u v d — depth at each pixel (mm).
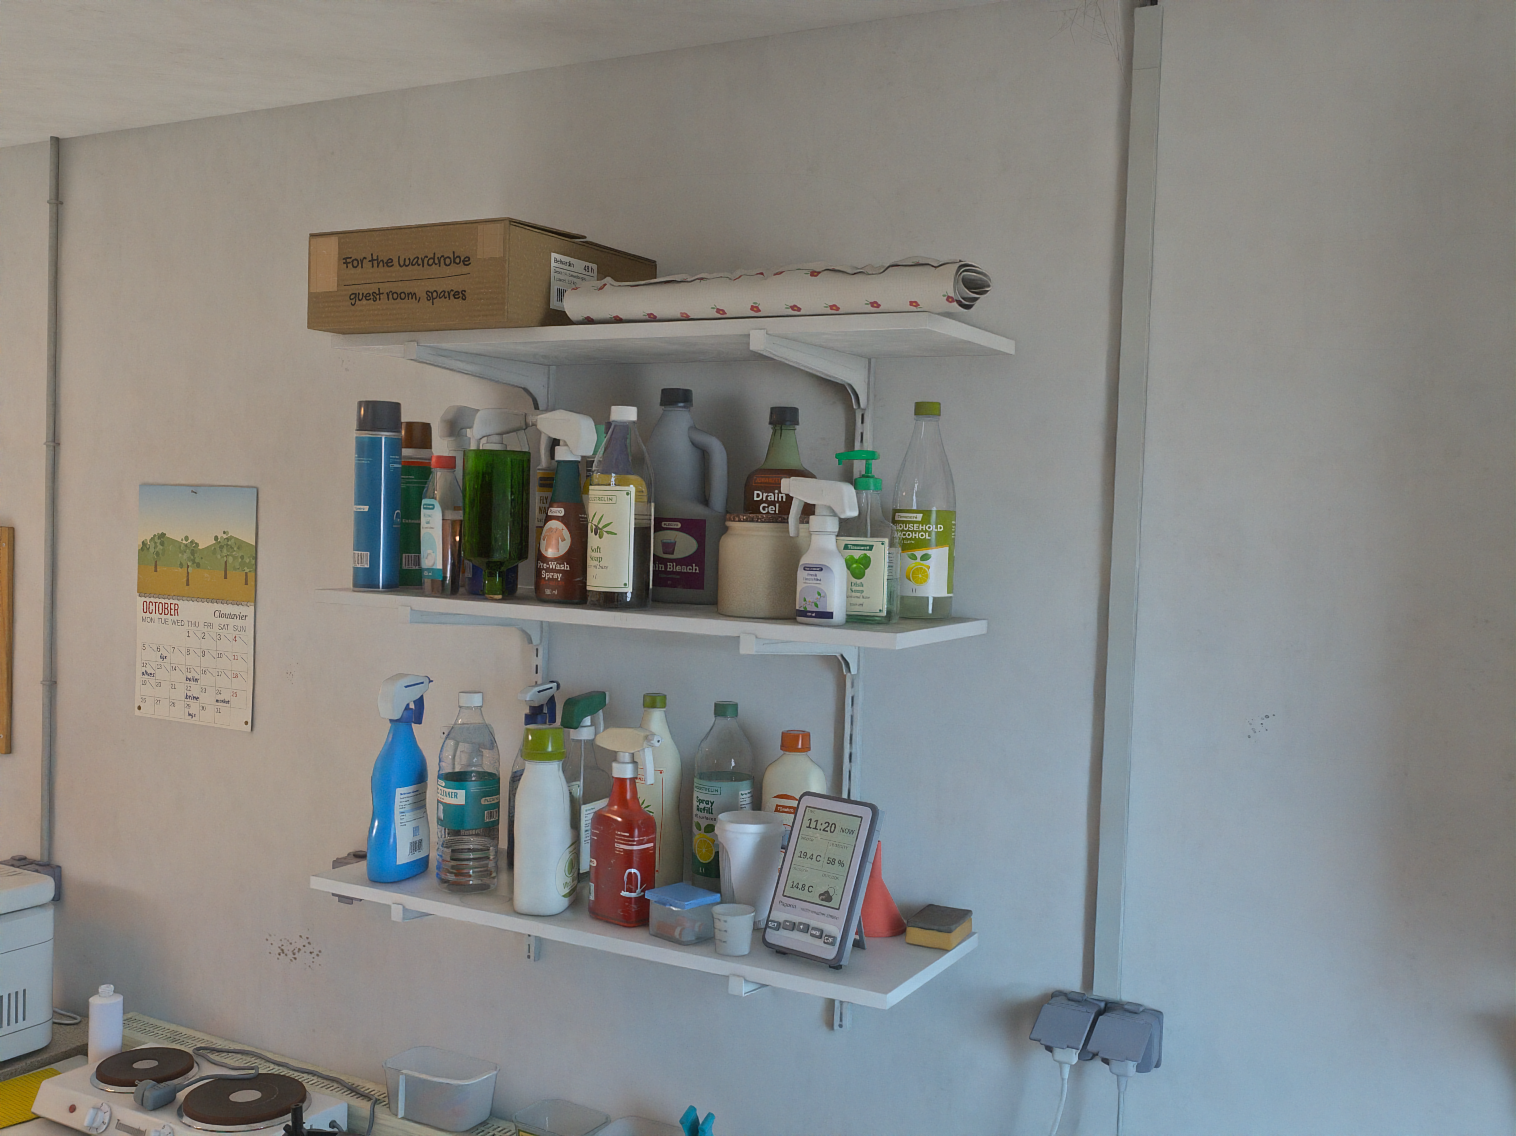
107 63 2243
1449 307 1604
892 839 1940
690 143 2071
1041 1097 1847
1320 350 1669
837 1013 1968
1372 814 1652
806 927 1713
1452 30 1598
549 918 1870
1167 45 1746
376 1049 2394
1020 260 1839
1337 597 1666
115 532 2684
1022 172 1836
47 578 2753
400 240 1860
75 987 2763
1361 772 1657
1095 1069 1812
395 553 2025
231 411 2531
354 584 2019
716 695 2067
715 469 1963
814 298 1624
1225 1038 1735
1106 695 1781
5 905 2474
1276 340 1692
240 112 2506
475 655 2278
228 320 2530
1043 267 1825
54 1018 2731
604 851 1857
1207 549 1735
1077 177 1802
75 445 2734
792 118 1992
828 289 1612
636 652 2132
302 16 1992
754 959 1728
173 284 2596
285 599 2476
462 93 2270
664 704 2024
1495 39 1577
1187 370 1742
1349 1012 1668
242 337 2514
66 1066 2526
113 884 2705
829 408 1973
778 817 1884
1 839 2864
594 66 2148
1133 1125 1790
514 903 1889
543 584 1899
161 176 2606
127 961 2690
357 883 2009
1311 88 1669
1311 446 1676
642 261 2039
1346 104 1651
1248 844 1718
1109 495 1790
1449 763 1613
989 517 1866
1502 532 1583
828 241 1969
